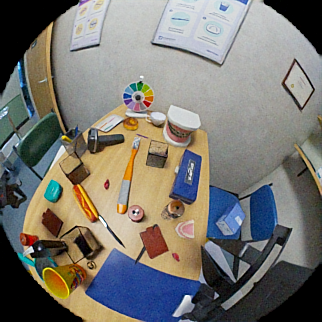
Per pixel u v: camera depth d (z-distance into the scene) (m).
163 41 0.360
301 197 0.408
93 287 0.094
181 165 0.415
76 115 0.892
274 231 0.066
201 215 0.363
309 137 0.408
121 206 0.286
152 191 0.372
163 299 0.131
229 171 1.033
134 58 0.458
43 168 0.725
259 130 0.622
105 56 0.431
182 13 0.196
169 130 0.552
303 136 0.447
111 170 0.369
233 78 0.443
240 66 0.372
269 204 0.461
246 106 0.540
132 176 0.384
